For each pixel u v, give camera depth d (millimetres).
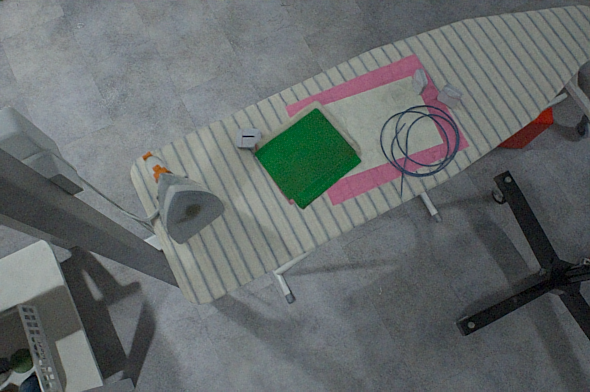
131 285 1846
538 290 1715
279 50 2128
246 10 2185
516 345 1785
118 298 1833
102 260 1873
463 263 1869
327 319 1811
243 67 2105
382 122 1075
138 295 1836
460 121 1077
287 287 1824
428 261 1871
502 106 1087
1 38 2146
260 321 1809
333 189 1032
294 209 1021
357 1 2198
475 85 1101
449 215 1922
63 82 2085
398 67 1113
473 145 1061
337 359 1772
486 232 1903
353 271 1861
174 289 1842
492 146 1064
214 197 871
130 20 2171
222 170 1045
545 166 1979
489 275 1856
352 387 1746
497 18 1152
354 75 1109
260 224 1012
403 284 1847
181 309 1822
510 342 1788
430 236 1898
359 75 1109
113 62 2112
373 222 1914
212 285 978
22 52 2126
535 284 1732
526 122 1080
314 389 1744
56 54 2123
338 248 1885
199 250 997
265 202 1025
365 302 1829
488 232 1903
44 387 1475
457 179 1963
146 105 2055
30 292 1662
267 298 1833
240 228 1010
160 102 2059
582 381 1751
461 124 1075
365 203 1025
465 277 1854
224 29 2158
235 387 1746
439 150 1056
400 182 1037
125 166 1979
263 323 1807
